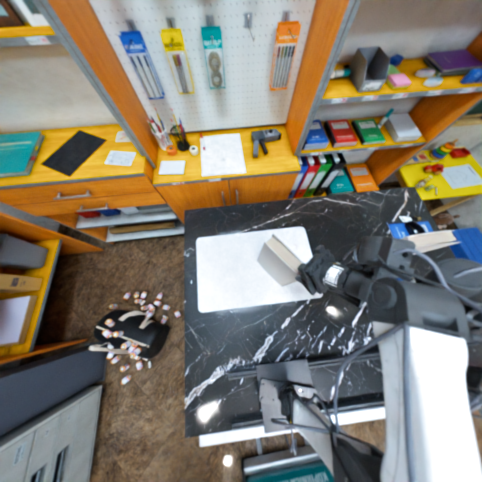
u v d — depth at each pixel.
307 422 0.330
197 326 0.605
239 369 0.560
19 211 1.279
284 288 0.646
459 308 0.173
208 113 0.870
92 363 1.141
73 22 0.451
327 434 0.263
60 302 1.393
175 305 1.382
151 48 0.631
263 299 0.633
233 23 0.597
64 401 0.969
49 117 0.818
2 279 0.929
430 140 0.922
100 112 0.824
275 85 0.734
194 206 1.080
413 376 0.161
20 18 0.546
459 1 0.621
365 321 0.609
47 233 1.125
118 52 0.630
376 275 0.233
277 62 0.653
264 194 1.044
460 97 0.789
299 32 0.588
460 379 0.153
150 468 1.051
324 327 0.603
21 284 1.007
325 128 0.972
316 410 0.349
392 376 0.182
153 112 0.836
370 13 0.623
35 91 0.721
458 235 1.369
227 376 0.553
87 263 1.507
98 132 0.858
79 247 1.407
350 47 0.706
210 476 1.038
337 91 0.680
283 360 0.568
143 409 1.151
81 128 0.869
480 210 1.389
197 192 0.948
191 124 0.913
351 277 0.278
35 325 1.023
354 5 0.444
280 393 0.499
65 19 0.427
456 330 0.167
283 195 1.080
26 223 0.992
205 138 0.952
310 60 0.643
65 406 0.911
